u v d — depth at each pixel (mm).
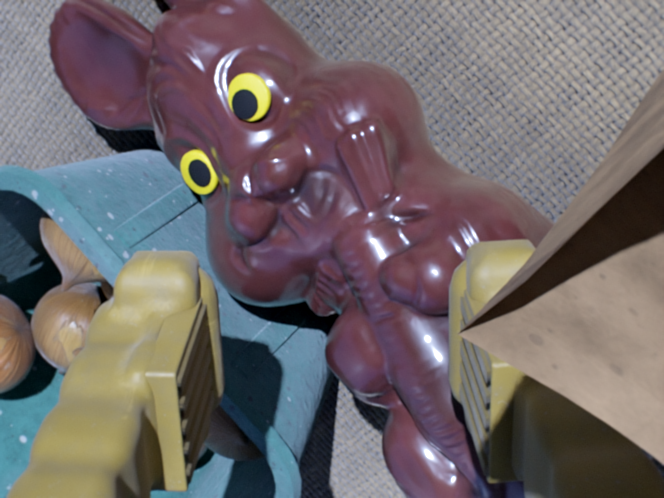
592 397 117
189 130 333
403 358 309
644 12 305
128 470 218
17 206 368
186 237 366
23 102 417
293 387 358
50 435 219
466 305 256
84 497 202
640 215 139
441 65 338
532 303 122
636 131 138
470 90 337
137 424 225
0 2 402
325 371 378
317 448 422
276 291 337
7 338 400
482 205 304
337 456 419
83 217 341
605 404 117
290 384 358
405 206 310
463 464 311
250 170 318
